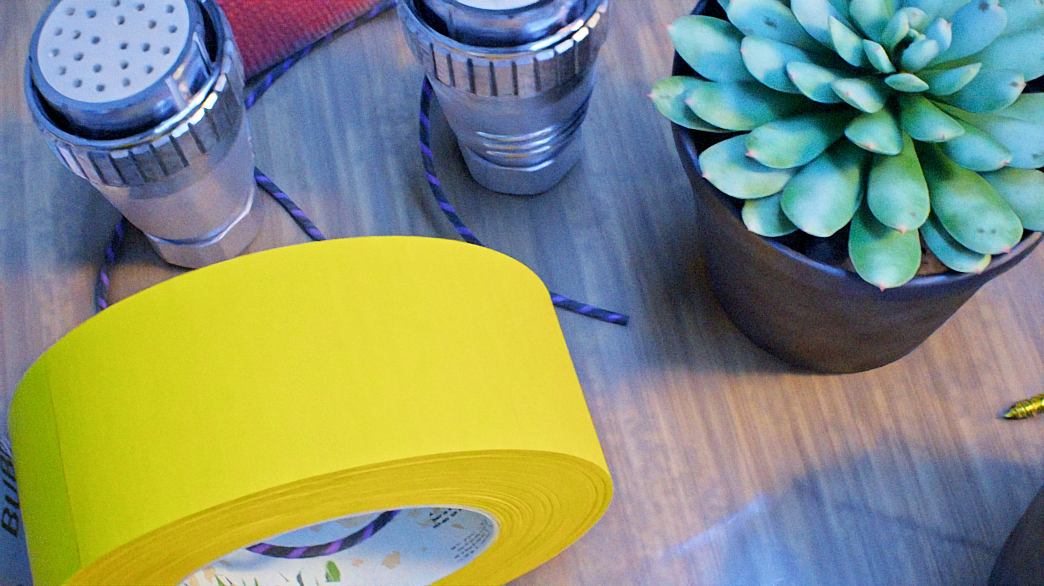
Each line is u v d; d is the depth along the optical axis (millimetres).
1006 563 343
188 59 335
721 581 377
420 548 349
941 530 380
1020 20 329
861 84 315
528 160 411
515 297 302
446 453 265
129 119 334
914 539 379
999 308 408
